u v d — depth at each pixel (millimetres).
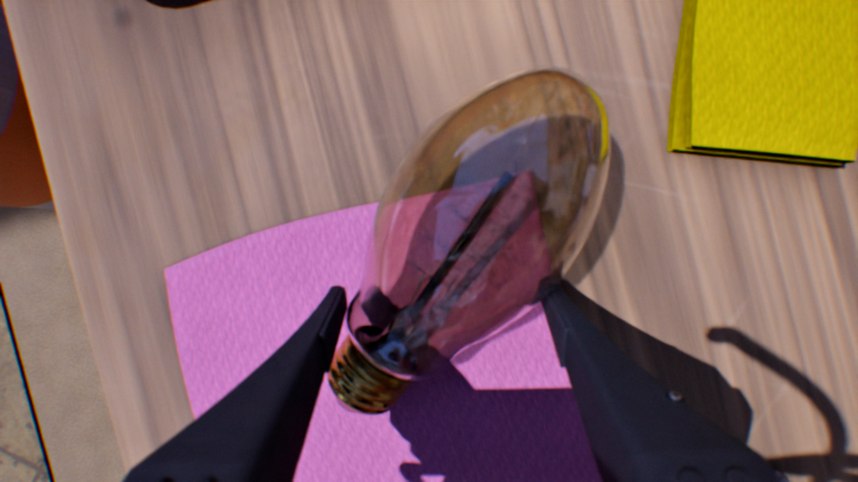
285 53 172
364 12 171
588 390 110
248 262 174
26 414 905
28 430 906
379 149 172
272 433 95
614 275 171
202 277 174
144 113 175
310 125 173
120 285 176
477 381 173
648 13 168
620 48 169
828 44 156
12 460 908
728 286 170
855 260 168
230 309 175
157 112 174
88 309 177
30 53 175
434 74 171
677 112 164
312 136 173
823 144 156
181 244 175
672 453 84
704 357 171
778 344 170
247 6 172
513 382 172
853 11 155
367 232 172
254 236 174
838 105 156
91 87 175
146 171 175
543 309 155
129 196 176
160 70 174
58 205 176
